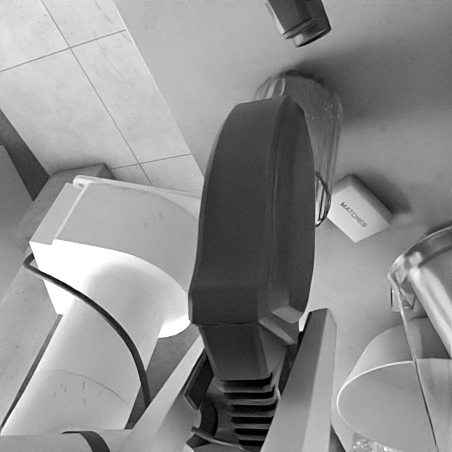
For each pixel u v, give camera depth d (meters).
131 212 0.464
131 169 1.698
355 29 0.338
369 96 0.369
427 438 0.587
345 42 0.346
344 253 0.486
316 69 0.364
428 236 0.401
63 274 0.479
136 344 0.423
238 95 0.394
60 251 0.454
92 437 0.258
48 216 0.475
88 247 0.441
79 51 1.427
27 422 0.366
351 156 0.409
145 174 1.700
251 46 0.363
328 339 0.166
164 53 0.383
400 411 0.599
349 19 0.334
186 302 0.464
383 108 0.373
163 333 0.510
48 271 0.481
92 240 0.443
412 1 0.317
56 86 1.530
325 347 0.162
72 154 1.711
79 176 0.491
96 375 0.390
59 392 0.378
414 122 0.375
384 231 0.456
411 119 0.374
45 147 1.717
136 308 0.435
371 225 0.434
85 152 1.692
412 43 0.335
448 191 0.410
